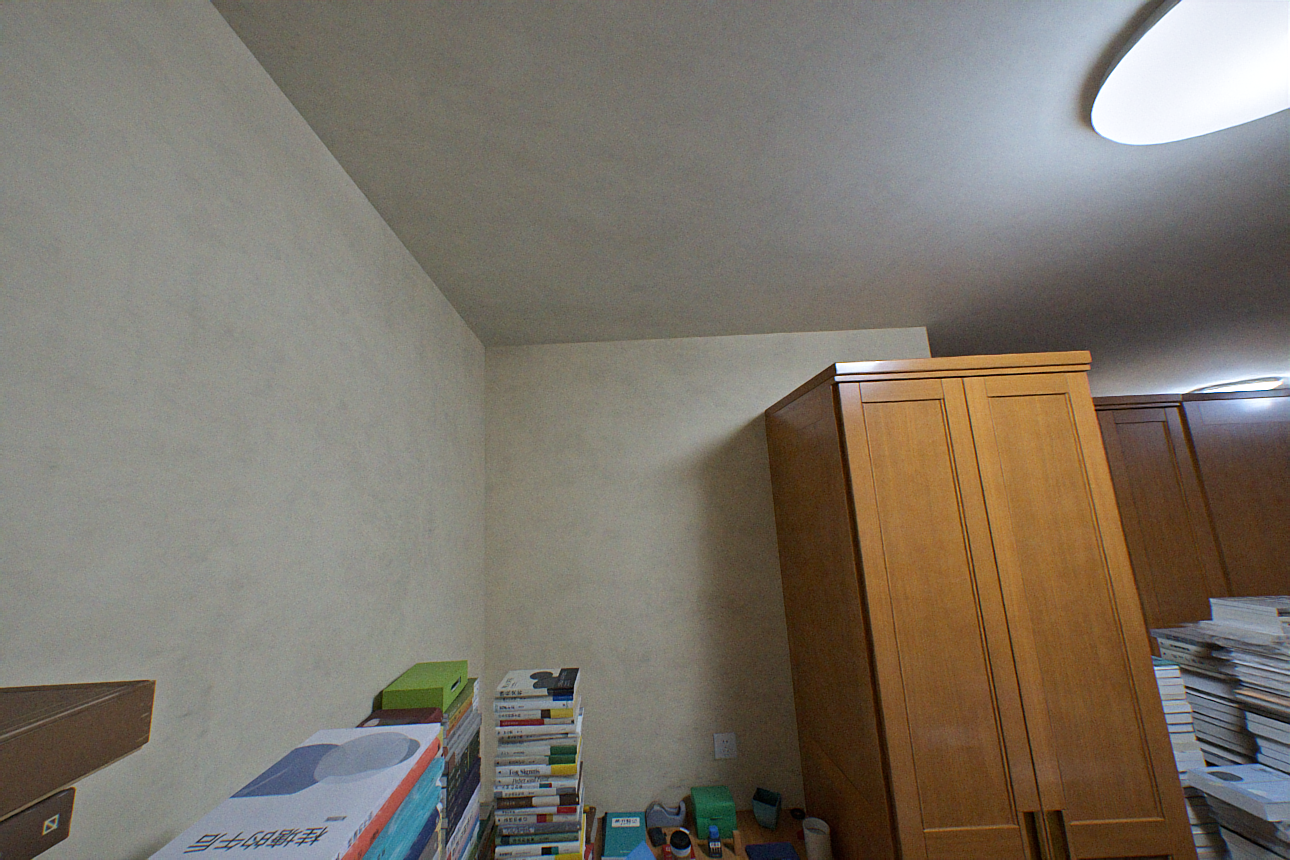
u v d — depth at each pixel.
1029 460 1.246
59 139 0.442
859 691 1.218
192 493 0.564
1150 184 1.096
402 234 1.152
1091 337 2.178
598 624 1.743
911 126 0.891
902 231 1.240
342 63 0.718
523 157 0.923
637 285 1.469
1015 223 1.228
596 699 1.698
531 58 0.724
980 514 1.215
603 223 1.146
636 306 1.619
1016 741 1.121
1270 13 0.629
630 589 1.764
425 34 0.681
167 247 0.547
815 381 1.396
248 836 0.346
